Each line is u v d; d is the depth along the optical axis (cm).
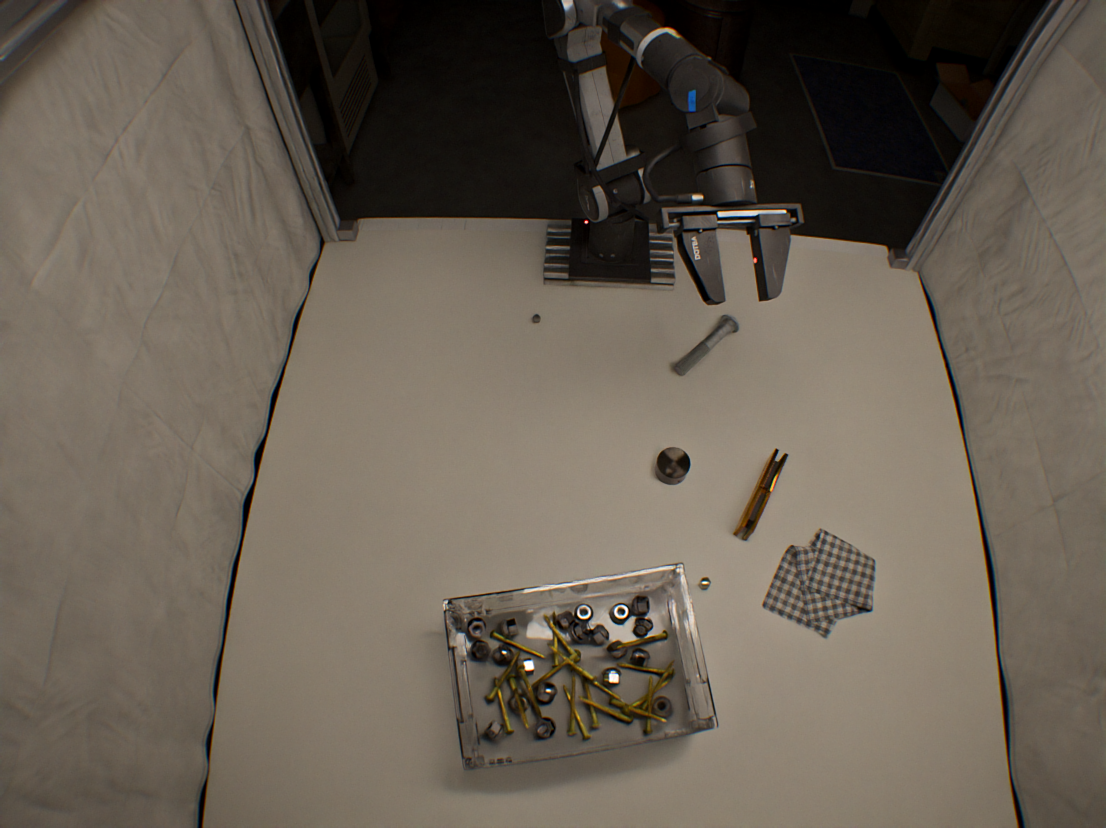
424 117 260.5
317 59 184.9
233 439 83.0
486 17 303.6
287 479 88.4
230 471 81.9
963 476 87.9
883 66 291.5
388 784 69.4
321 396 94.7
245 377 85.3
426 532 84.9
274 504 86.6
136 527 59.7
